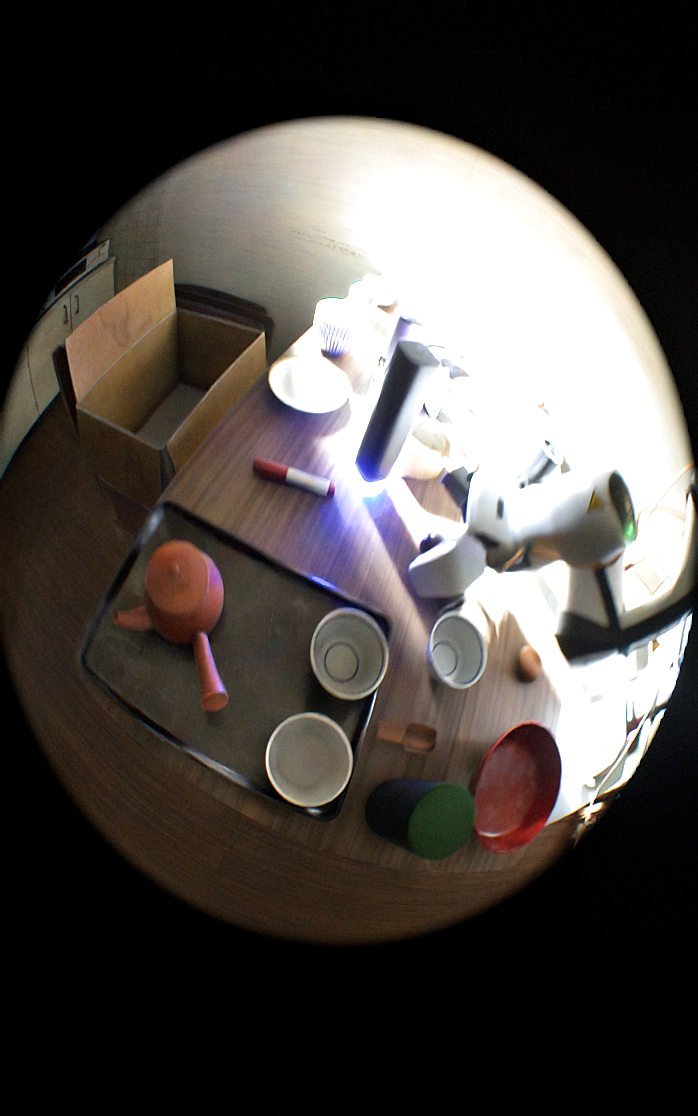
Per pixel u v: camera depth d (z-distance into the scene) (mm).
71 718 737
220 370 886
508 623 516
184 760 312
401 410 427
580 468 1110
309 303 1141
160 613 322
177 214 919
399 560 518
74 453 1205
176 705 336
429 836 226
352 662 408
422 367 374
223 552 444
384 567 506
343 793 324
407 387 398
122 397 698
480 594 528
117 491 766
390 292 930
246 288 1166
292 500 519
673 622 175
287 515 505
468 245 773
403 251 878
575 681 532
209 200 863
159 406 880
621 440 919
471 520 343
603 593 276
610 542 241
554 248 616
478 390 846
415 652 455
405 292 984
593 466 1068
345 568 489
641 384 715
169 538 430
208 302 1161
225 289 1192
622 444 925
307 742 349
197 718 337
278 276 1091
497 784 366
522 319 865
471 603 516
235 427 559
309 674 400
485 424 771
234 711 354
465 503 419
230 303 1151
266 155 678
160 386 859
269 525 489
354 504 546
